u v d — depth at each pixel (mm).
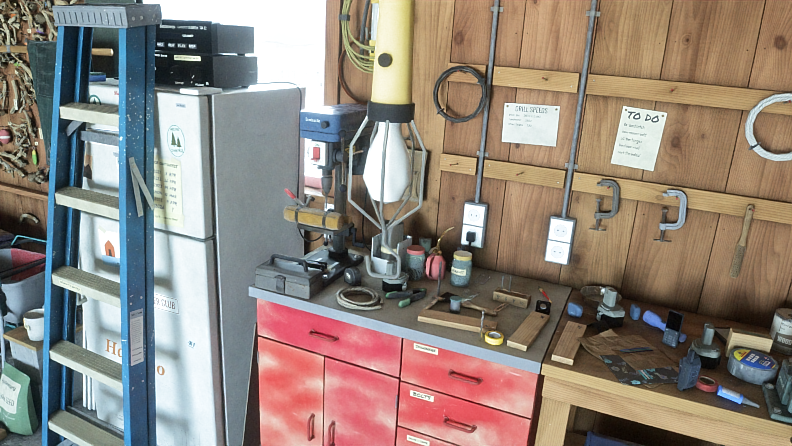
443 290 2197
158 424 2455
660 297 2168
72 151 2110
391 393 2016
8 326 3103
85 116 1960
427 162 2419
